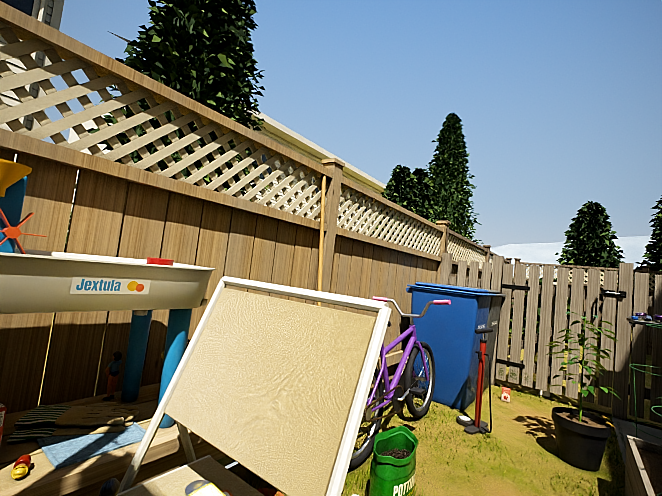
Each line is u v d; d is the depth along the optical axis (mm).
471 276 3520
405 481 1258
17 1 4629
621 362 2751
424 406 2360
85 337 1090
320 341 643
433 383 2501
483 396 2905
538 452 1994
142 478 828
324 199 1981
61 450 765
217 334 799
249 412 645
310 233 1971
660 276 2682
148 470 839
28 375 980
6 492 628
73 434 829
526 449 2016
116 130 1125
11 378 951
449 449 1913
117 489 505
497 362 3278
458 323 2573
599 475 1810
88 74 1062
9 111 915
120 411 928
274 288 768
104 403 960
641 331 2707
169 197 1295
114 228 1144
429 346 2466
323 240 1955
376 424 1805
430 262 3572
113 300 772
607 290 2857
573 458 1873
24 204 957
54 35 964
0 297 620
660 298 2666
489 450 1953
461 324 2560
